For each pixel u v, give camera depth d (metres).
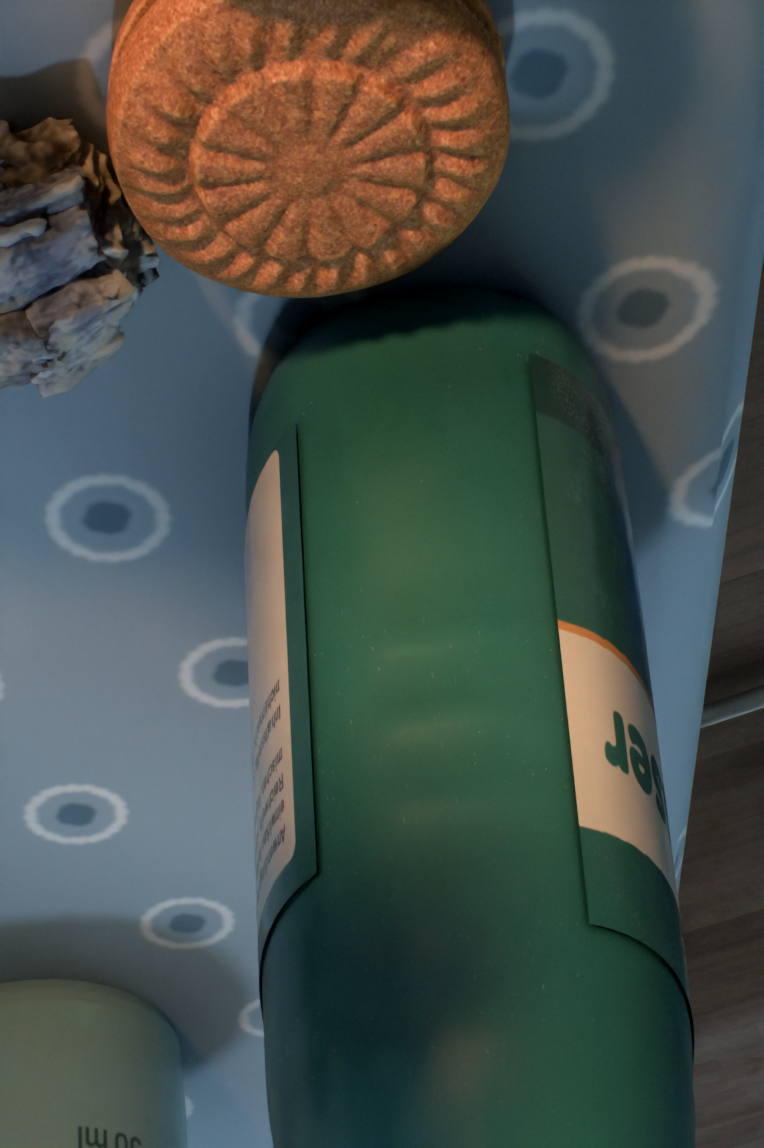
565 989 0.237
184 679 0.343
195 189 0.246
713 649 2.108
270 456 0.277
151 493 0.308
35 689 0.341
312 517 0.267
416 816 0.244
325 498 0.266
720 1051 2.800
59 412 0.293
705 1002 2.689
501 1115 0.233
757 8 0.254
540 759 0.248
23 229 0.245
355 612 0.258
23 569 0.318
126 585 0.323
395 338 0.272
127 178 0.244
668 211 0.274
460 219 0.252
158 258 0.262
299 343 0.280
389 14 0.228
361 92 0.235
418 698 0.251
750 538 1.978
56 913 0.395
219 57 0.231
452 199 0.248
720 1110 2.942
